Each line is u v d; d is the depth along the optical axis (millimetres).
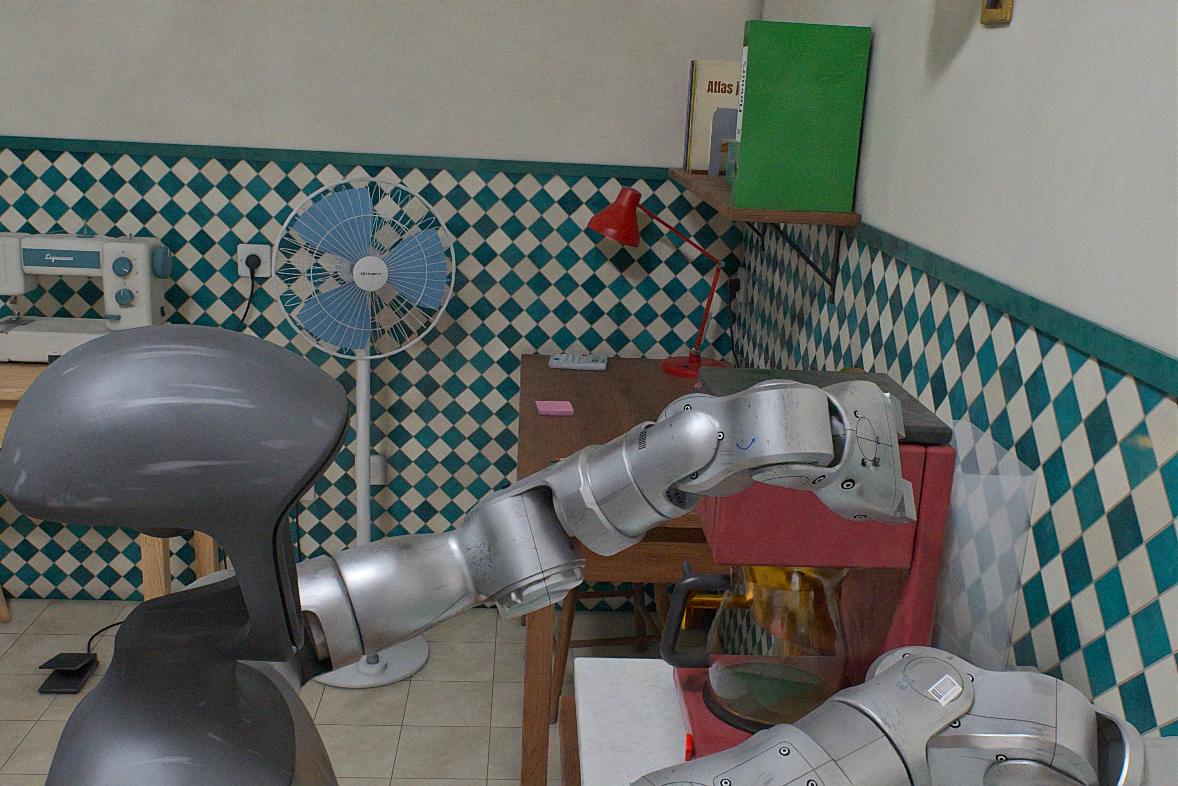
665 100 2833
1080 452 1133
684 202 2902
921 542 907
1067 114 1185
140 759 479
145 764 478
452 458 3045
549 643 1988
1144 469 1016
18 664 2746
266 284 2895
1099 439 1097
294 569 546
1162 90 1009
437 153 2834
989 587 1338
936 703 493
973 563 1387
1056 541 1177
